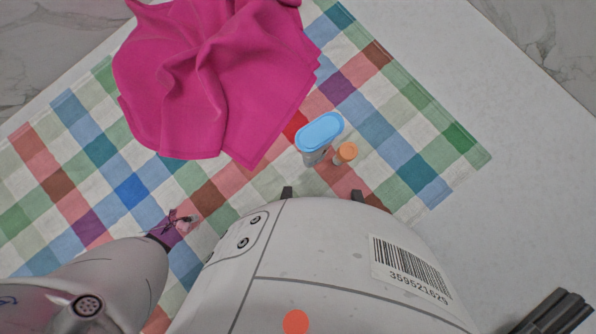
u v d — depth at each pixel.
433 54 0.265
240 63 0.256
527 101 0.254
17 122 0.285
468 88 0.259
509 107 0.255
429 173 0.251
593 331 0.228
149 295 0.101
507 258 0.239
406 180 0.251
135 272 0.097
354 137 0.259
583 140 0.247
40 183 0.274
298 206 0.062
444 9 0.270
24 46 0.243
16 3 0.215
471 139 0.252
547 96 0.254
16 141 0.282
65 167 0.275
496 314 0.234
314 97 0.267
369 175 0.254
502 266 0.238
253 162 0.262
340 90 0.266
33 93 0.284
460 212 0.246
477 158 0.250
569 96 0.252
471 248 0.242
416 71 0.264
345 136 0.260
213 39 0.221
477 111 0.256
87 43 0.281
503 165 0.249
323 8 0.278
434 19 0.270
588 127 0.248
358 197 0.090
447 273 0.240
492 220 0.243
